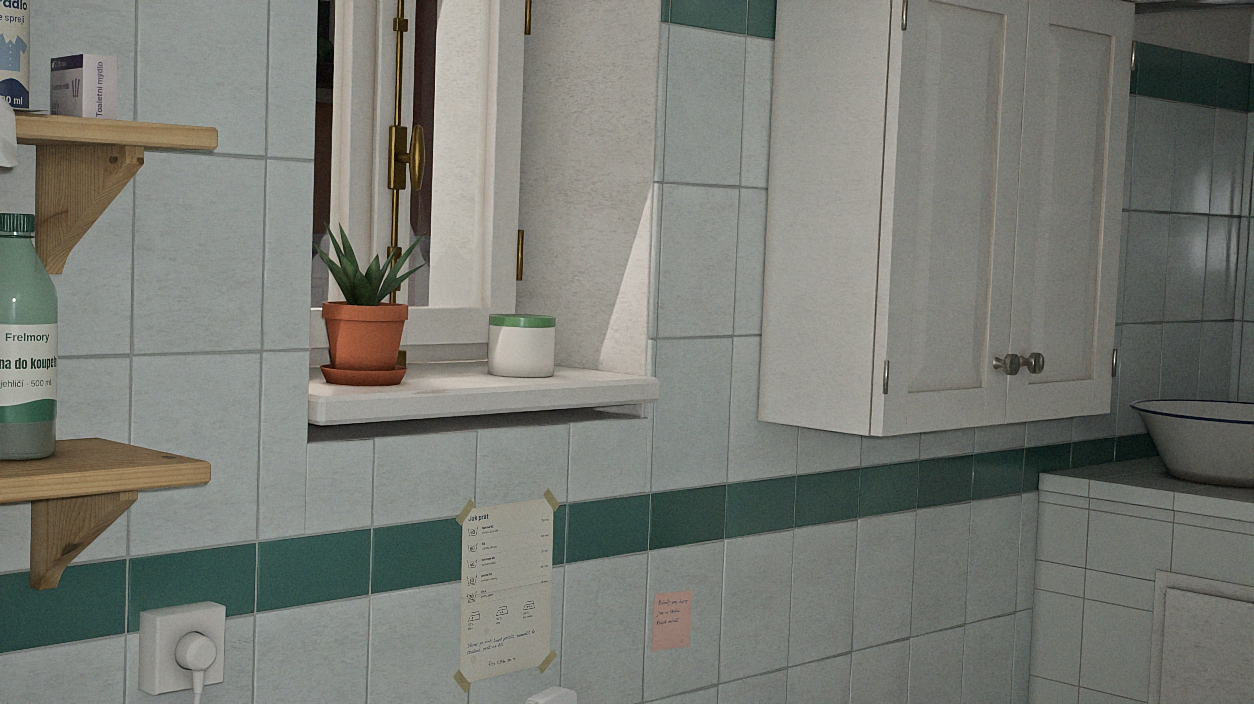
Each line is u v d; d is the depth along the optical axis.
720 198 2.384
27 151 1.672
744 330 2.442
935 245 2.386
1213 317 3.447
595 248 2.376
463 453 2.091
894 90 2.301
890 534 2.731
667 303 2.325
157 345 1.787
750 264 2.440
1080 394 2.689
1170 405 3.177
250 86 1.841
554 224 2.430
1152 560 2.892
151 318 1.779
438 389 2.037
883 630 2.737
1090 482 2.961
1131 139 3.164
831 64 2.368
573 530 2.233
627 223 2.334
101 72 1.594
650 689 2.361
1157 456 3.316
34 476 1.488
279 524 1.911
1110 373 2.749
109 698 1.781
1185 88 3.291
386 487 2.012
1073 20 2.588
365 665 2.011
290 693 1.939
